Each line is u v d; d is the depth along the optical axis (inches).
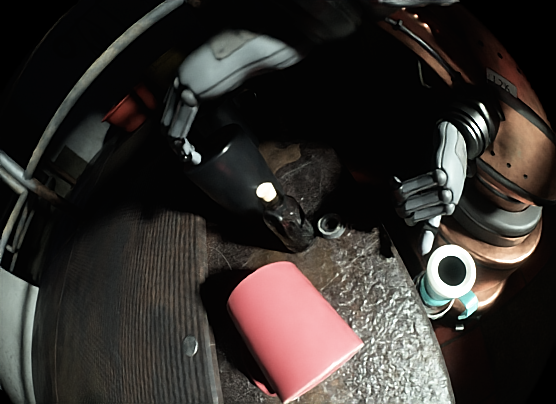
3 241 13.79
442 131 6.07
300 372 5.20
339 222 9.90
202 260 12.29
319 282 9.41
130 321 12.76
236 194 10.17
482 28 2.09
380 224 9.62
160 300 12.26
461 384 21.09
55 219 56.10
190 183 16.44
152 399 9.37
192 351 9.66
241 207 10.88
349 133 52.86
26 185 18.94
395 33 5.36
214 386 8.59
